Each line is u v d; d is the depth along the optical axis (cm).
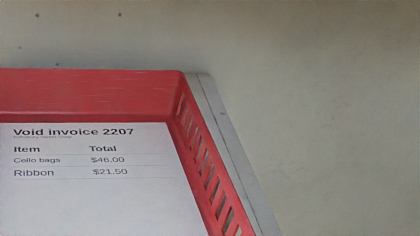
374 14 73.3
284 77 79.7
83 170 58.3
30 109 66.8
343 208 99.7
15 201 53.9
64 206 53.7
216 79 79.6
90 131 64.1
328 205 99.0
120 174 58.1
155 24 73.3
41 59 76.5
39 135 63.0
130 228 51.8
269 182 94.5
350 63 78.4
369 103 83.4
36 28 73.2
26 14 71.8
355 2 72.0
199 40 75.2
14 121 65.6
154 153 61.4
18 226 51.2
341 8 72.5
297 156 90.5
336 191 96.5
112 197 55.2
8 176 56.9
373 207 99.7
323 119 85.3
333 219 101.7
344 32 75.0
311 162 91.5
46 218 52.3
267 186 95.2
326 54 77.3
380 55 77.7
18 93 65.2
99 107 67.3
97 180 57.1
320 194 96.9
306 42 75.9
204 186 55.6
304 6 72.2
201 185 56.3
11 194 54.7
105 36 74.3
